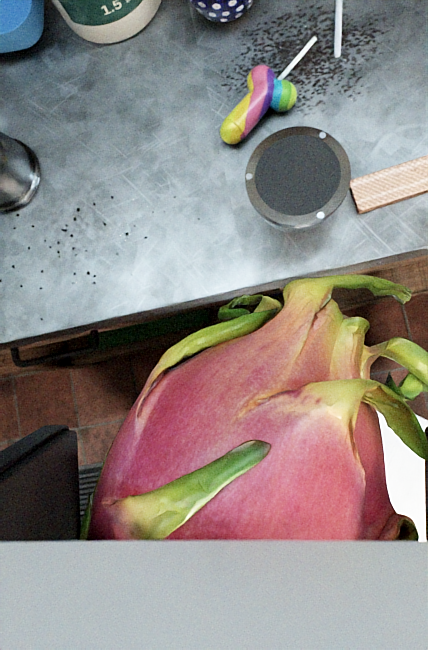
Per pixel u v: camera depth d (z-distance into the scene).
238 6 0.440
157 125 0.477
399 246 0.422
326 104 0.446
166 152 0.473
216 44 0.472
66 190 0.490
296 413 0.086
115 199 0.479
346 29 0.448
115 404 1.403
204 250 0.457
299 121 0.450
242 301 0.136
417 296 1.268
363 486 0.088
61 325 0.479
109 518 0.091
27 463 0.084
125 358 1.410
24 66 0.513
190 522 0.084
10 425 1.463
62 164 0.494
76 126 0.495
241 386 0.092
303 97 0.450
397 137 0.431
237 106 0.436
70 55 0.503
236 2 0.432
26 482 0.083
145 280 0.466
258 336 0.103
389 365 1.267
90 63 0.498
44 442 0.096
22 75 0.512
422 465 0.497
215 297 0.464
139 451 0.095
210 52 0.473
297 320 0.104
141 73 0.485
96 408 1.413
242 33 0.468
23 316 0.488
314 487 0.082
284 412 0.087
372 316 1.286
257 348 0.099
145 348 1.204
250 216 0.451
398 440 0.504
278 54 0.459
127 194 0.477
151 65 0.484
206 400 0.092
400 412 0.098
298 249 0.439
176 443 0.090
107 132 0.487
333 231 0.435
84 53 0.500
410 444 0.102
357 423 0.093
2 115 0.513
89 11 0.446
